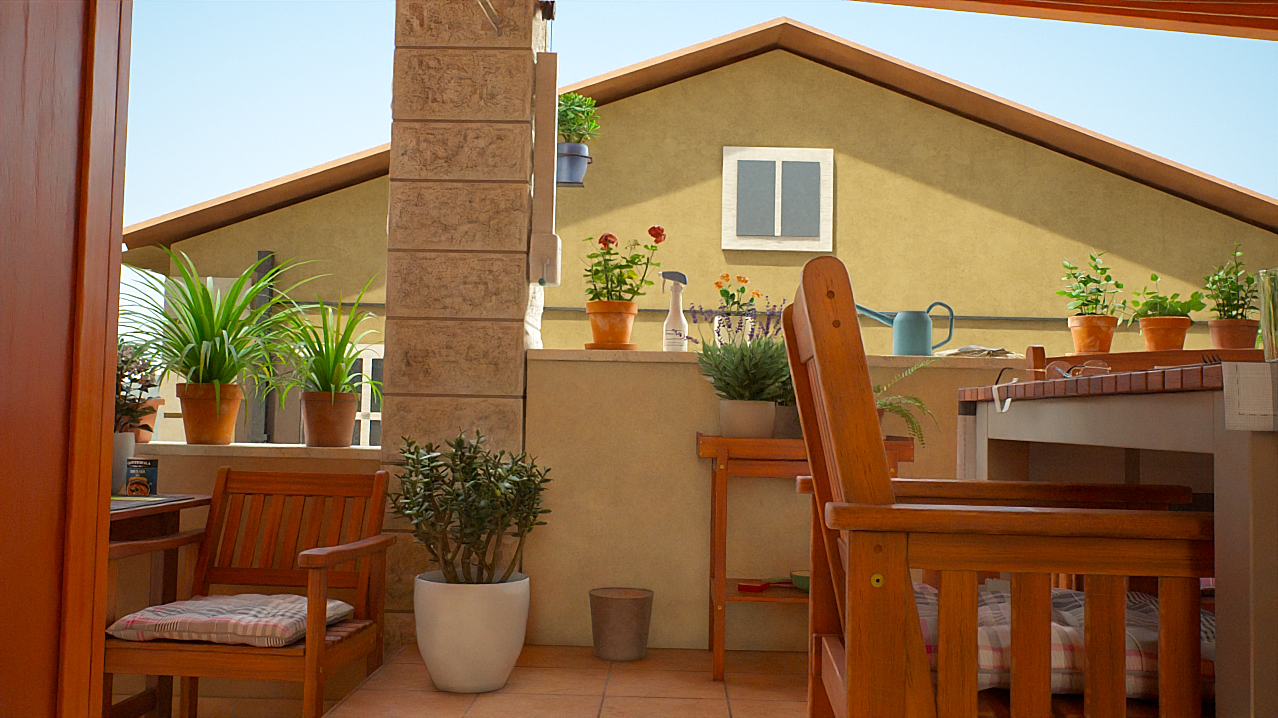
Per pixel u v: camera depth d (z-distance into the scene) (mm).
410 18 3753
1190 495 1692
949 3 3908
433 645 2967
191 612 2981
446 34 3742
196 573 3347
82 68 791
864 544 1189
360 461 3751
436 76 3730
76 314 786
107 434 826
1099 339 3696
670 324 3741
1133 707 1230
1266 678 1026
